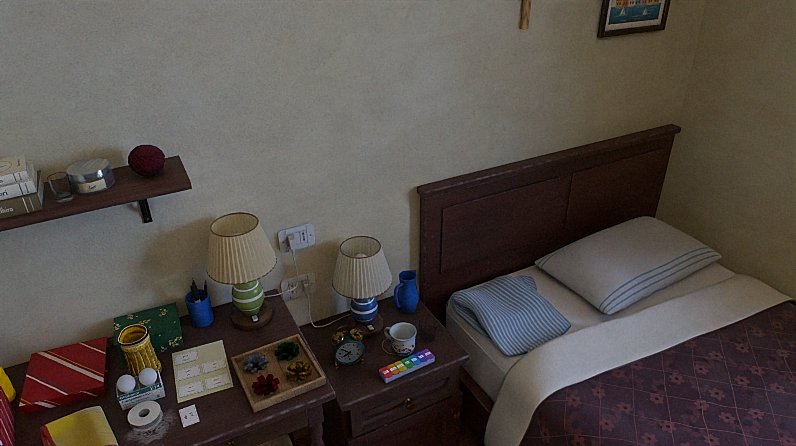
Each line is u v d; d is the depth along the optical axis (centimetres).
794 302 207.2
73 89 129.1
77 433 129.7
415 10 162.1
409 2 160.1
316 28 150.7
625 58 212.2
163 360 153.2
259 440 141.6
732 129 224.2
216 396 141.7
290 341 157.9
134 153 132.3
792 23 192.4
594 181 227.9
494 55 182.6
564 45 194.8
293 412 138.9
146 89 137.0
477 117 190.9
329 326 194.1
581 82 206.8
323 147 168.1
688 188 250.7
